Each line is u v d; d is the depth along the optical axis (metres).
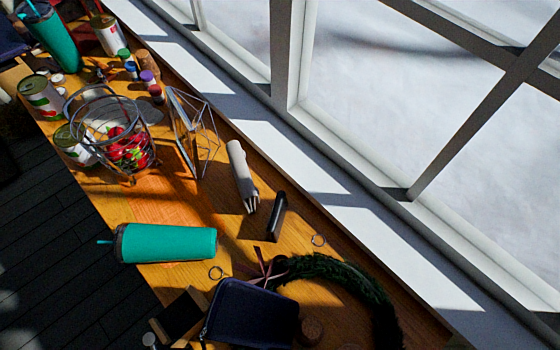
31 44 0.890
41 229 1.572
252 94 0.881
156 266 0.698
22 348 1.317
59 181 1.706
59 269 1.476
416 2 0.408
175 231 0.660
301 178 0.750
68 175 1.725
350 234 0.695
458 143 0.490
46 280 1.452
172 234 0.654
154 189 0.790
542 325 0.565
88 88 0.681
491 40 0.372
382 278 0.688
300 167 0.765
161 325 0.566
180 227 0.673
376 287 0.653
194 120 0.863
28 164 1.758
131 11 1.064
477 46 0.384
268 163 0.831
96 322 1.367
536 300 0.576
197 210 0.763
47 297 1.419
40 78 0.833
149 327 1.358
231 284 0.524
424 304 0.629
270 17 0.615
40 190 1.679
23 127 1.753
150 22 1.036
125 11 1.064
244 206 0.770
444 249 0.648
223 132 0.880
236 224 0.747
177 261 0.702
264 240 0.728
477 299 0.619
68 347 1.319
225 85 0.898
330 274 0.662
